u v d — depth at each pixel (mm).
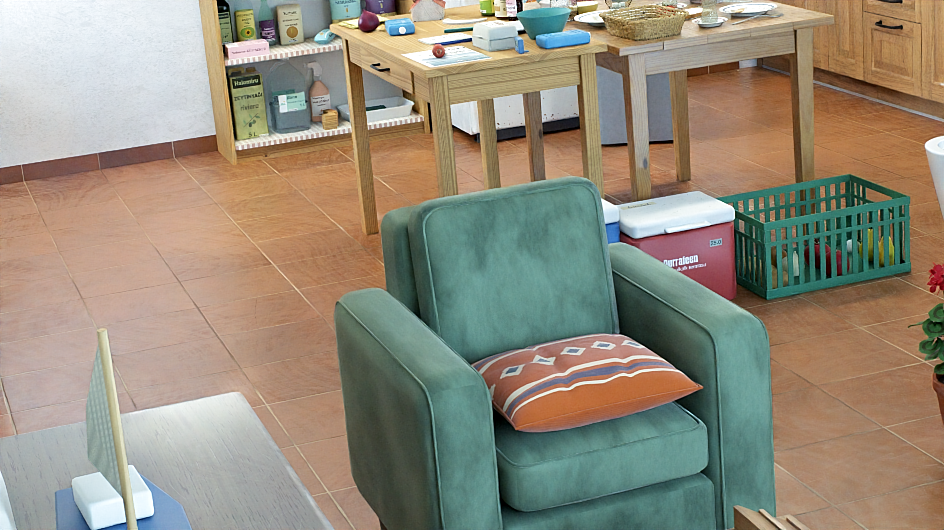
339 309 3747
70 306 5909
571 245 3666
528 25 5573
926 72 7272
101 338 1008
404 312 3613
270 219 6765
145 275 6184
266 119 7810
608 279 3734
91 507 1064
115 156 7850
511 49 5486
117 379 5175
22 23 7588
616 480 3345
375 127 7875
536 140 6538
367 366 3544
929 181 6472
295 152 7800
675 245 5269
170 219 6897
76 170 7808
